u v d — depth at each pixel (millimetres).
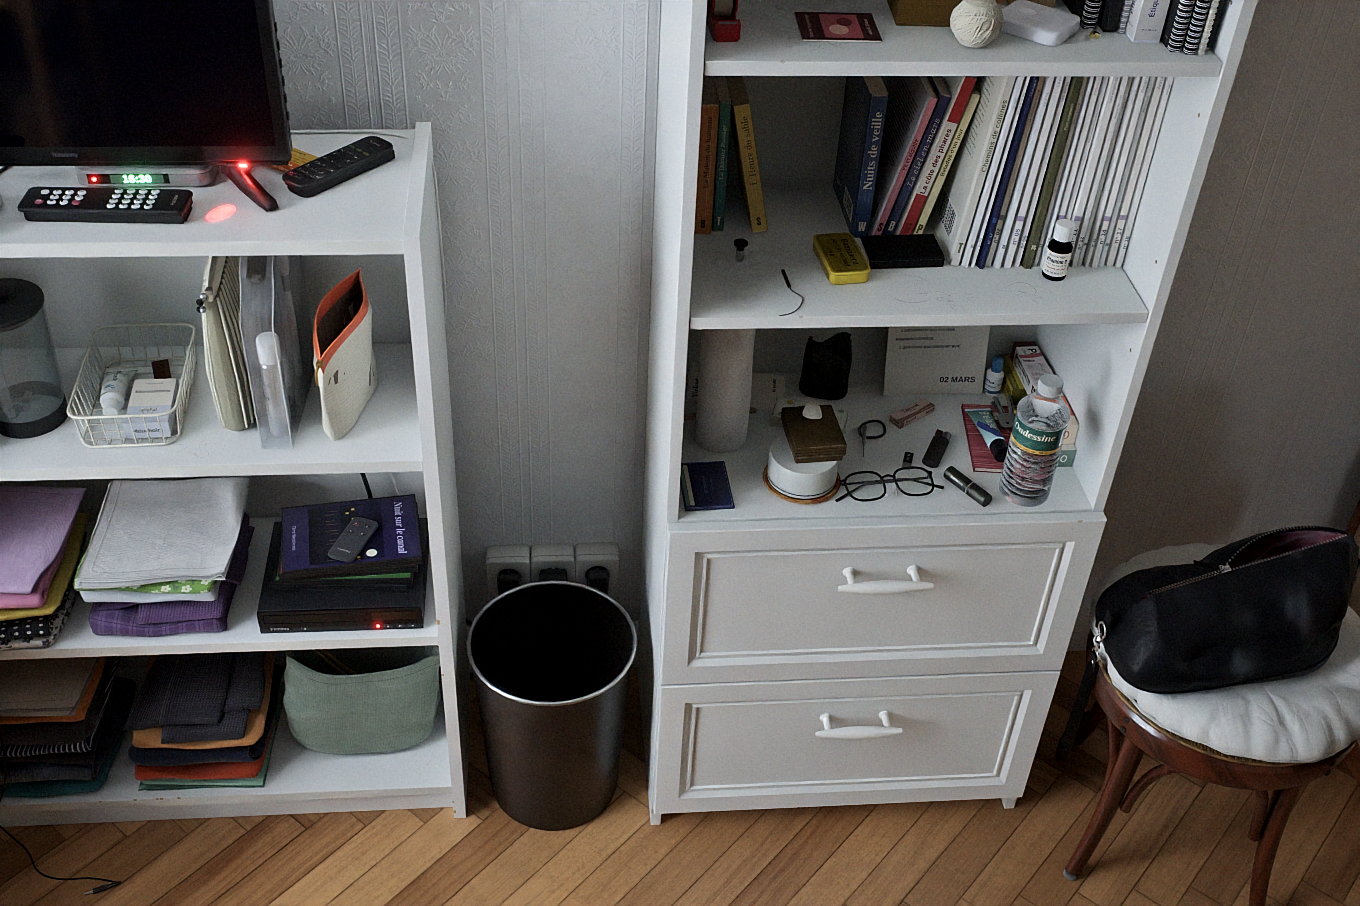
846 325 1718
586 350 2132
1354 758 2420
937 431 2036
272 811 2270
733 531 1881
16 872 2177
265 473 1833
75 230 1617
